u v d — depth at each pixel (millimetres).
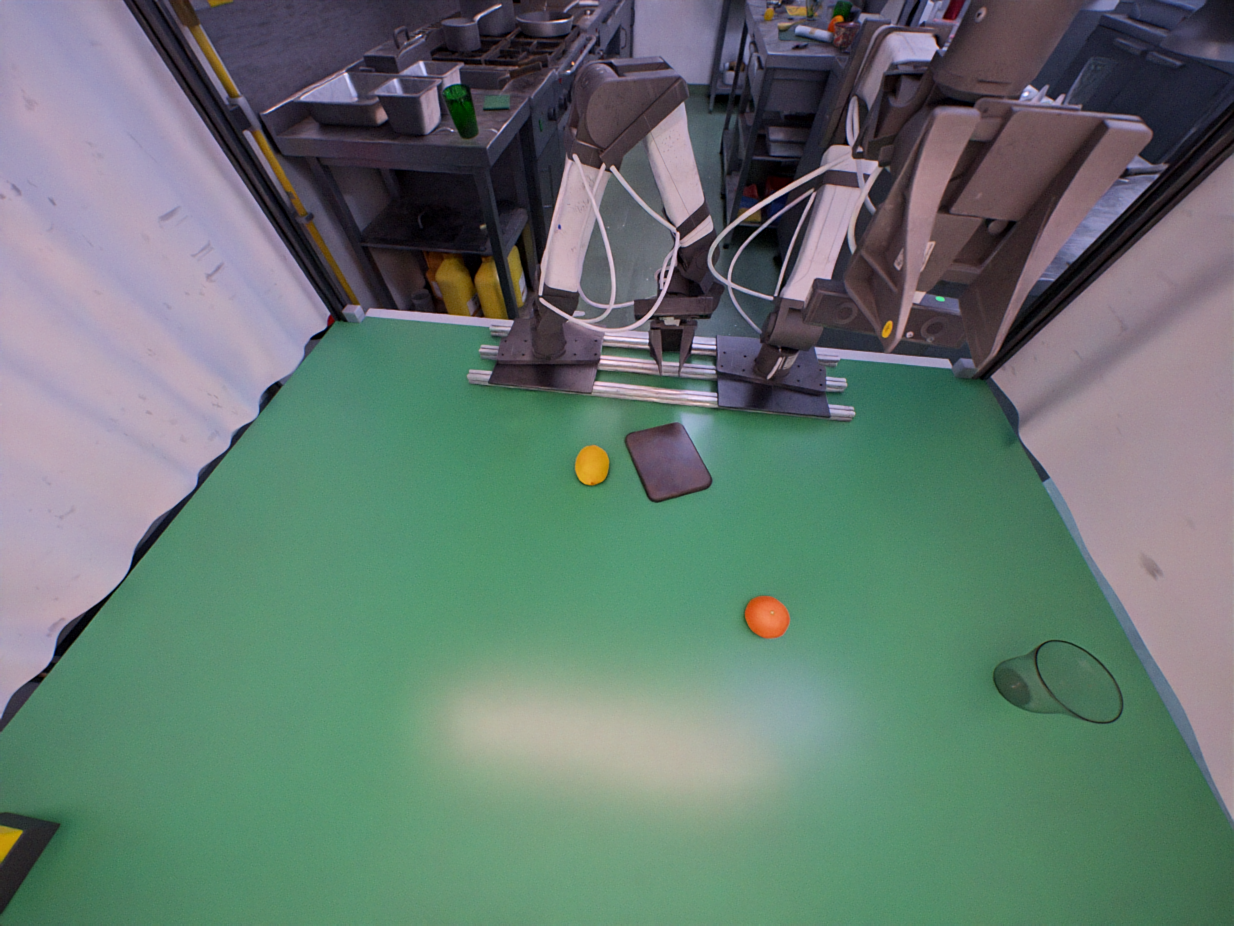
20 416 449
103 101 482
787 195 2465
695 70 4190
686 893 381
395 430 698
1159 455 513
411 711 464
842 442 686
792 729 455
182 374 603
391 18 1670
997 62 239
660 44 4067
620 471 652
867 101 434
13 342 442
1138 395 540
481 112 1337
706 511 611
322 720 459
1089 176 205
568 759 439
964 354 964
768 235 2667
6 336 437
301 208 1308
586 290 2306
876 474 650
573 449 676
